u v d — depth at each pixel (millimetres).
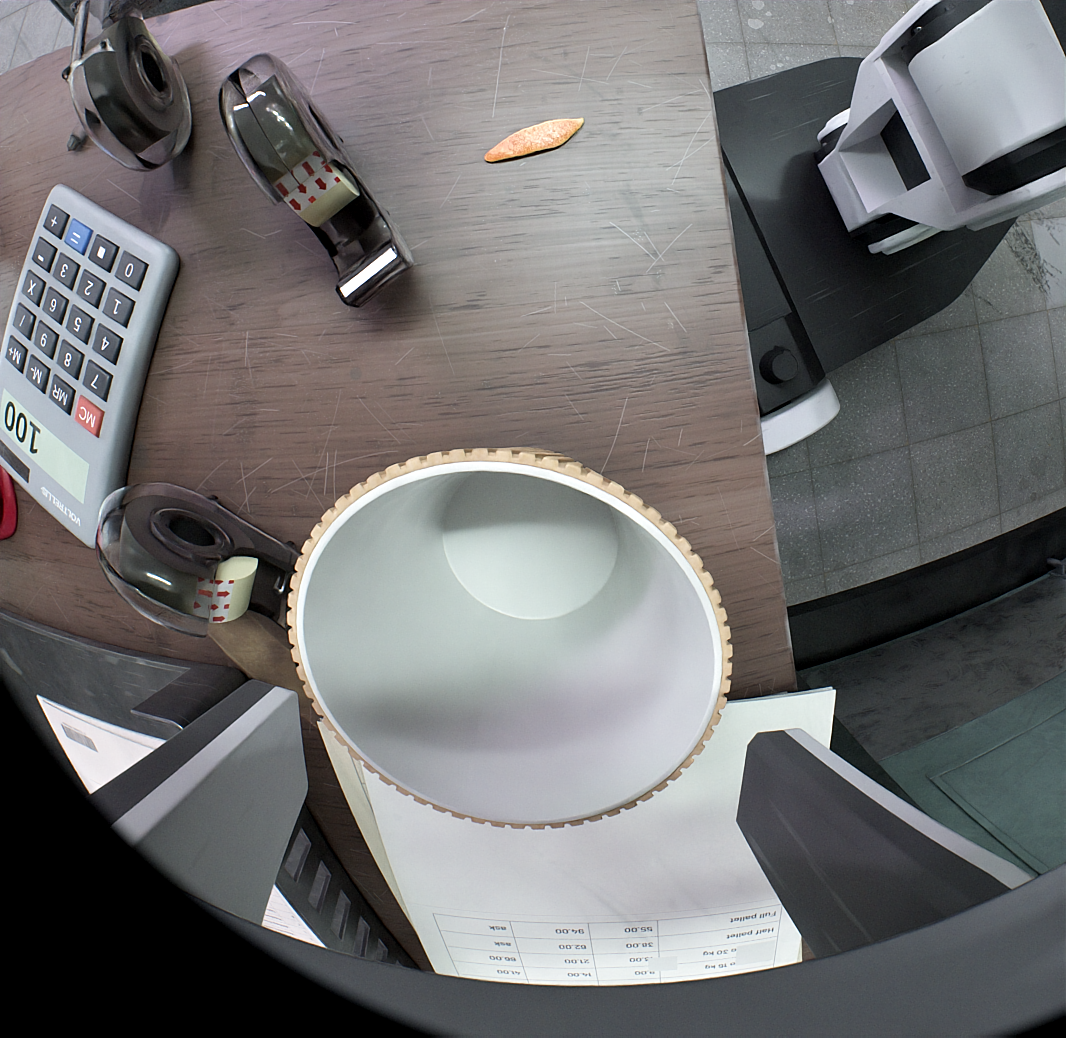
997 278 1164
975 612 940
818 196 903
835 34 1172
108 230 171
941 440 1068
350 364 206
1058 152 395
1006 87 394
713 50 1095
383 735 102
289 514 187
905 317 903
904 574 986
